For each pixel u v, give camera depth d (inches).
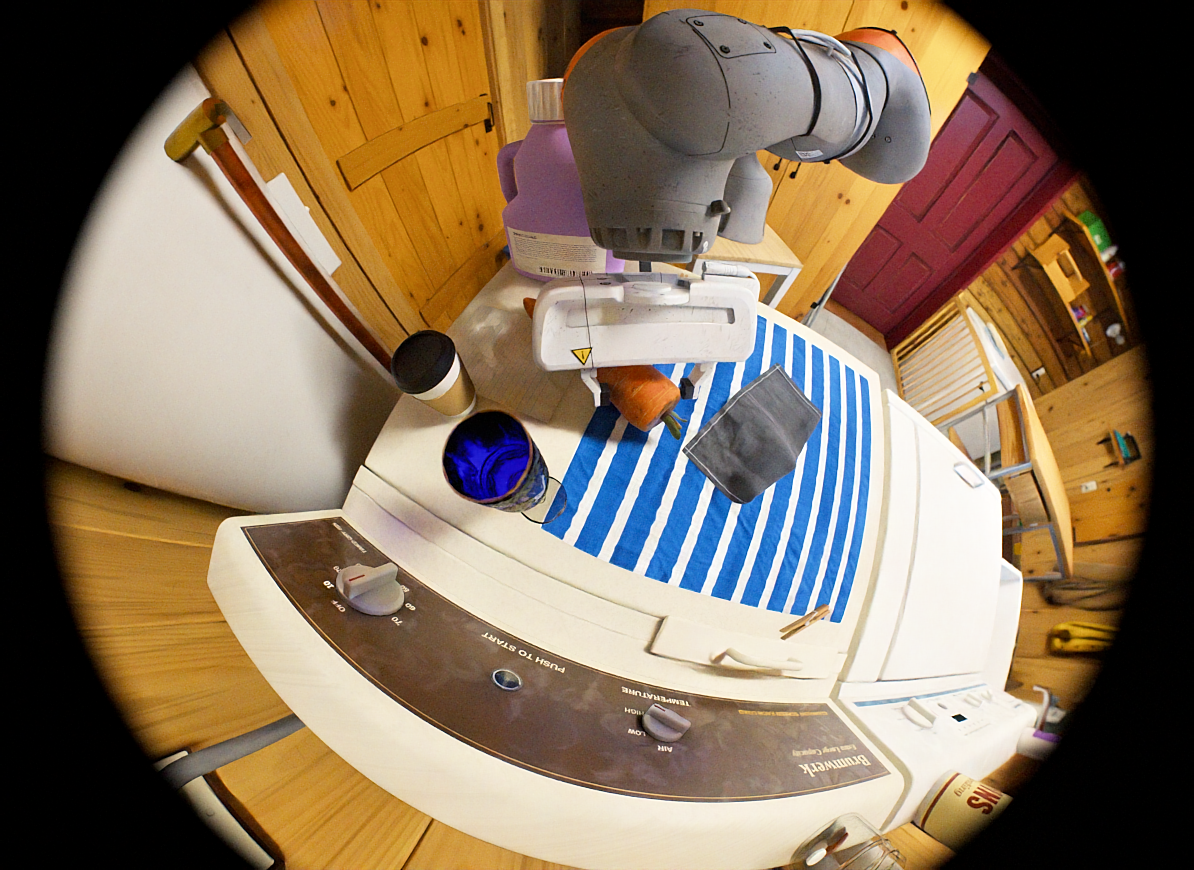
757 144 3.68
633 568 10.75
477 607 9.96
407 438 12.27
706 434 12.69
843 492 11.90
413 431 12.40
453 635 7.59
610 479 11.96
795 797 2.65
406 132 18.89
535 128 7.49
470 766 3.19
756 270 26.78
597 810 2.82
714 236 6.77
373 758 2.68
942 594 9.09
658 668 9.29
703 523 11.41
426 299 42.57
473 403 12.57
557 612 10.10
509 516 11.33
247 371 6.90
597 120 4.14
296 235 8.46
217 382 5.42
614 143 4.59
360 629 5.43
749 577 10.60
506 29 13.98
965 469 12.38
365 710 3.30
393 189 24.16
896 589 9.84
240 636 3.06
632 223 6.12
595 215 6.56
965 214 19.52
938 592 9.20
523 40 17.52
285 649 3.38
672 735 5.53
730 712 7.19
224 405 6.04
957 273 31.17
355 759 2.53
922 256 36.90
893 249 42.19
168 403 3.23
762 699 8.14
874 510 11.57
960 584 9.08
